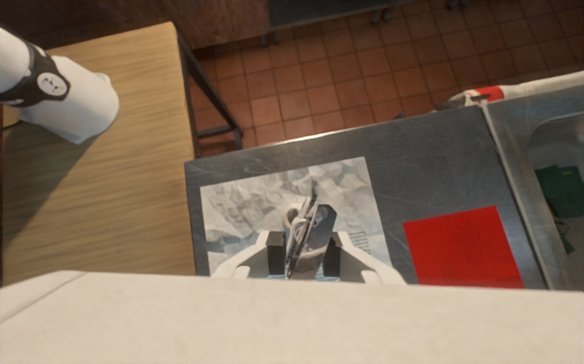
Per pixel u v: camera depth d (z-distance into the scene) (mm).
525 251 221
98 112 399
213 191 245
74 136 416
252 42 1251
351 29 1236
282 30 1255
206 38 1058
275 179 244
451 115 248
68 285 56
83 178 412
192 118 463
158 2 846
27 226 401
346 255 81
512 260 220
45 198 409
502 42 1183
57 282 57
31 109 330
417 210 232
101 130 422
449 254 224
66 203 405
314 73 1202
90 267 384
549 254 220
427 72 1174
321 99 1175
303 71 1207
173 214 393
